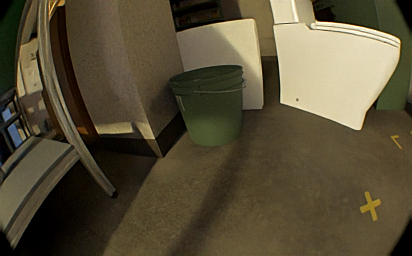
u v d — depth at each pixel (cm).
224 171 41.7
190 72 62.0
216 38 60.1
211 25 57.2
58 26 30.0
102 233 24.7
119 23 29.6
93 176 31.2
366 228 9.2
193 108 45.9
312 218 20.9
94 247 19.9
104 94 44.6
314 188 27.4
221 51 62.8
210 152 50.8
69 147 24.3
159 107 51.4
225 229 25.7
